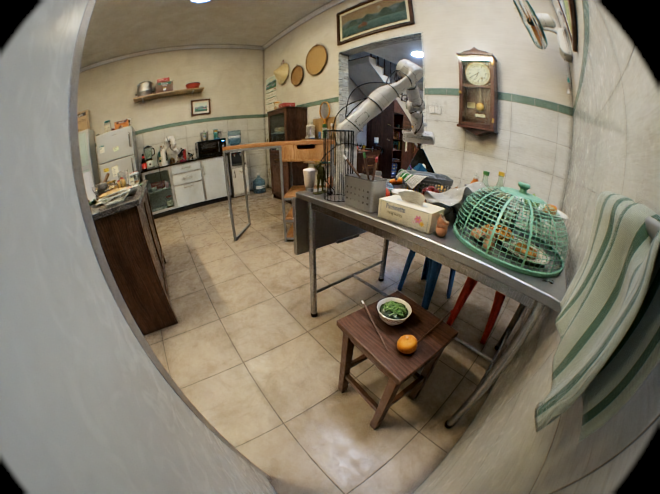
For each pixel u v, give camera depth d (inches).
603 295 3.72
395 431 29.86
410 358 23.90
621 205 3.31
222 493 5.45
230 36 103.56
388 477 22.79
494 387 31.17
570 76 23.22
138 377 5.52
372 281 68.67
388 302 29.52
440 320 28.60
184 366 40.53
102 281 5.49
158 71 99.47
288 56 116.48
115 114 95.10
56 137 2.69
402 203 26.95
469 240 23.80
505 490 4.60
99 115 87.36
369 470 24.25
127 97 95.05
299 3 73.03
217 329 51.02
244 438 28.88
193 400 33.90
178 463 4.32
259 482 14.14
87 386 2.50
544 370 12.13
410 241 27.77
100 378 3.17
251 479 12.27
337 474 24.03
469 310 54.71
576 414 4.05
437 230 24.25
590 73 7.51
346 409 34.42
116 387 3.72
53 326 2.14
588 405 2.44
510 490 4.23
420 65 160.31
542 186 46.48
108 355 4.12
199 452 6.80
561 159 38.28
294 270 74.58
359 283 67.91
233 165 151.48
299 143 75.36
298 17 89.40
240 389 37.46
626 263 2.61
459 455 18.10
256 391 37.38
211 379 38.69
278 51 122.10
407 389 29.79
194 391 35.68
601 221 4.97
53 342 1.98
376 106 33.34
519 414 11.35
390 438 28.83
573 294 6.75
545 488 2.24
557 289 14.44
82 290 3.86
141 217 42.91
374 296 62.35
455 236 24.74
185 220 122.84
